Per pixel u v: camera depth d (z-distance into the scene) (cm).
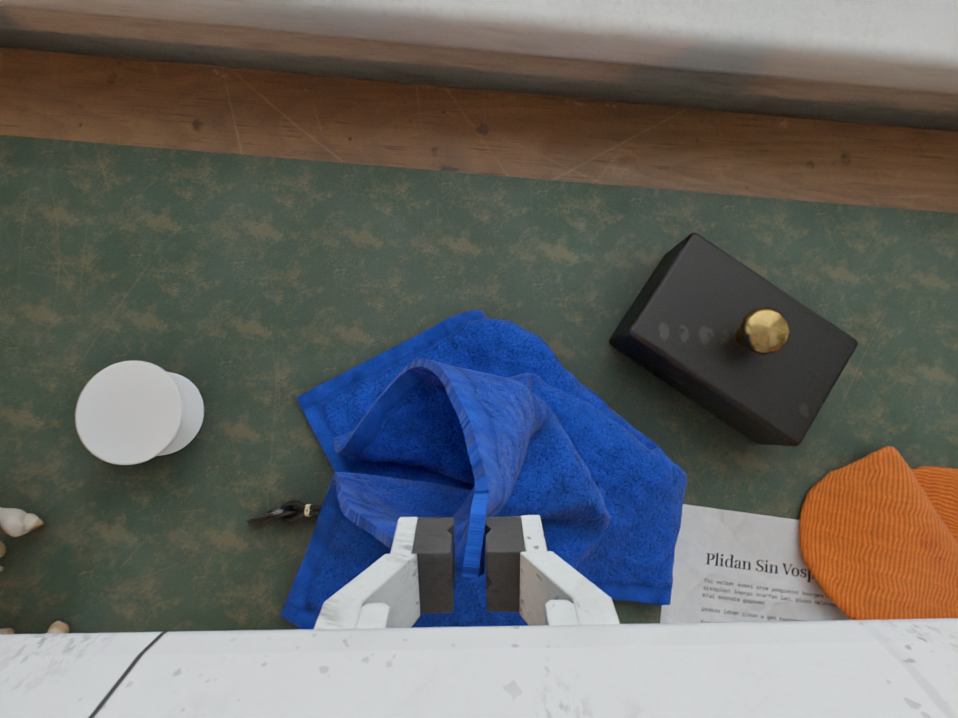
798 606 30.4
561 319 31.8
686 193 33.3
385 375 30.5
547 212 32.7
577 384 30.0
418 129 33.0
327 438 29.8
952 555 28.7
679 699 7.8
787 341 28.2
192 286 31.0
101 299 30.6
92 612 28.4
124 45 34.4
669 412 31.5
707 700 7.7
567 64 33.6
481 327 30.1
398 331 31.2
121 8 27.2
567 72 34.4
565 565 11.8
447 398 26.2
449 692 7.9
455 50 33.0
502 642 8.8
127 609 28.5
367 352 31.0
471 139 33.1
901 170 34.4
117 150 31.8
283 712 7.6
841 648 8.6
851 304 32.9
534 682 8.0
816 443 31.7
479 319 30.3
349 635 9.0
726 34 27.1
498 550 12.5
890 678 8.0
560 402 28.1
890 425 32.1
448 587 12.7
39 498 29.0
